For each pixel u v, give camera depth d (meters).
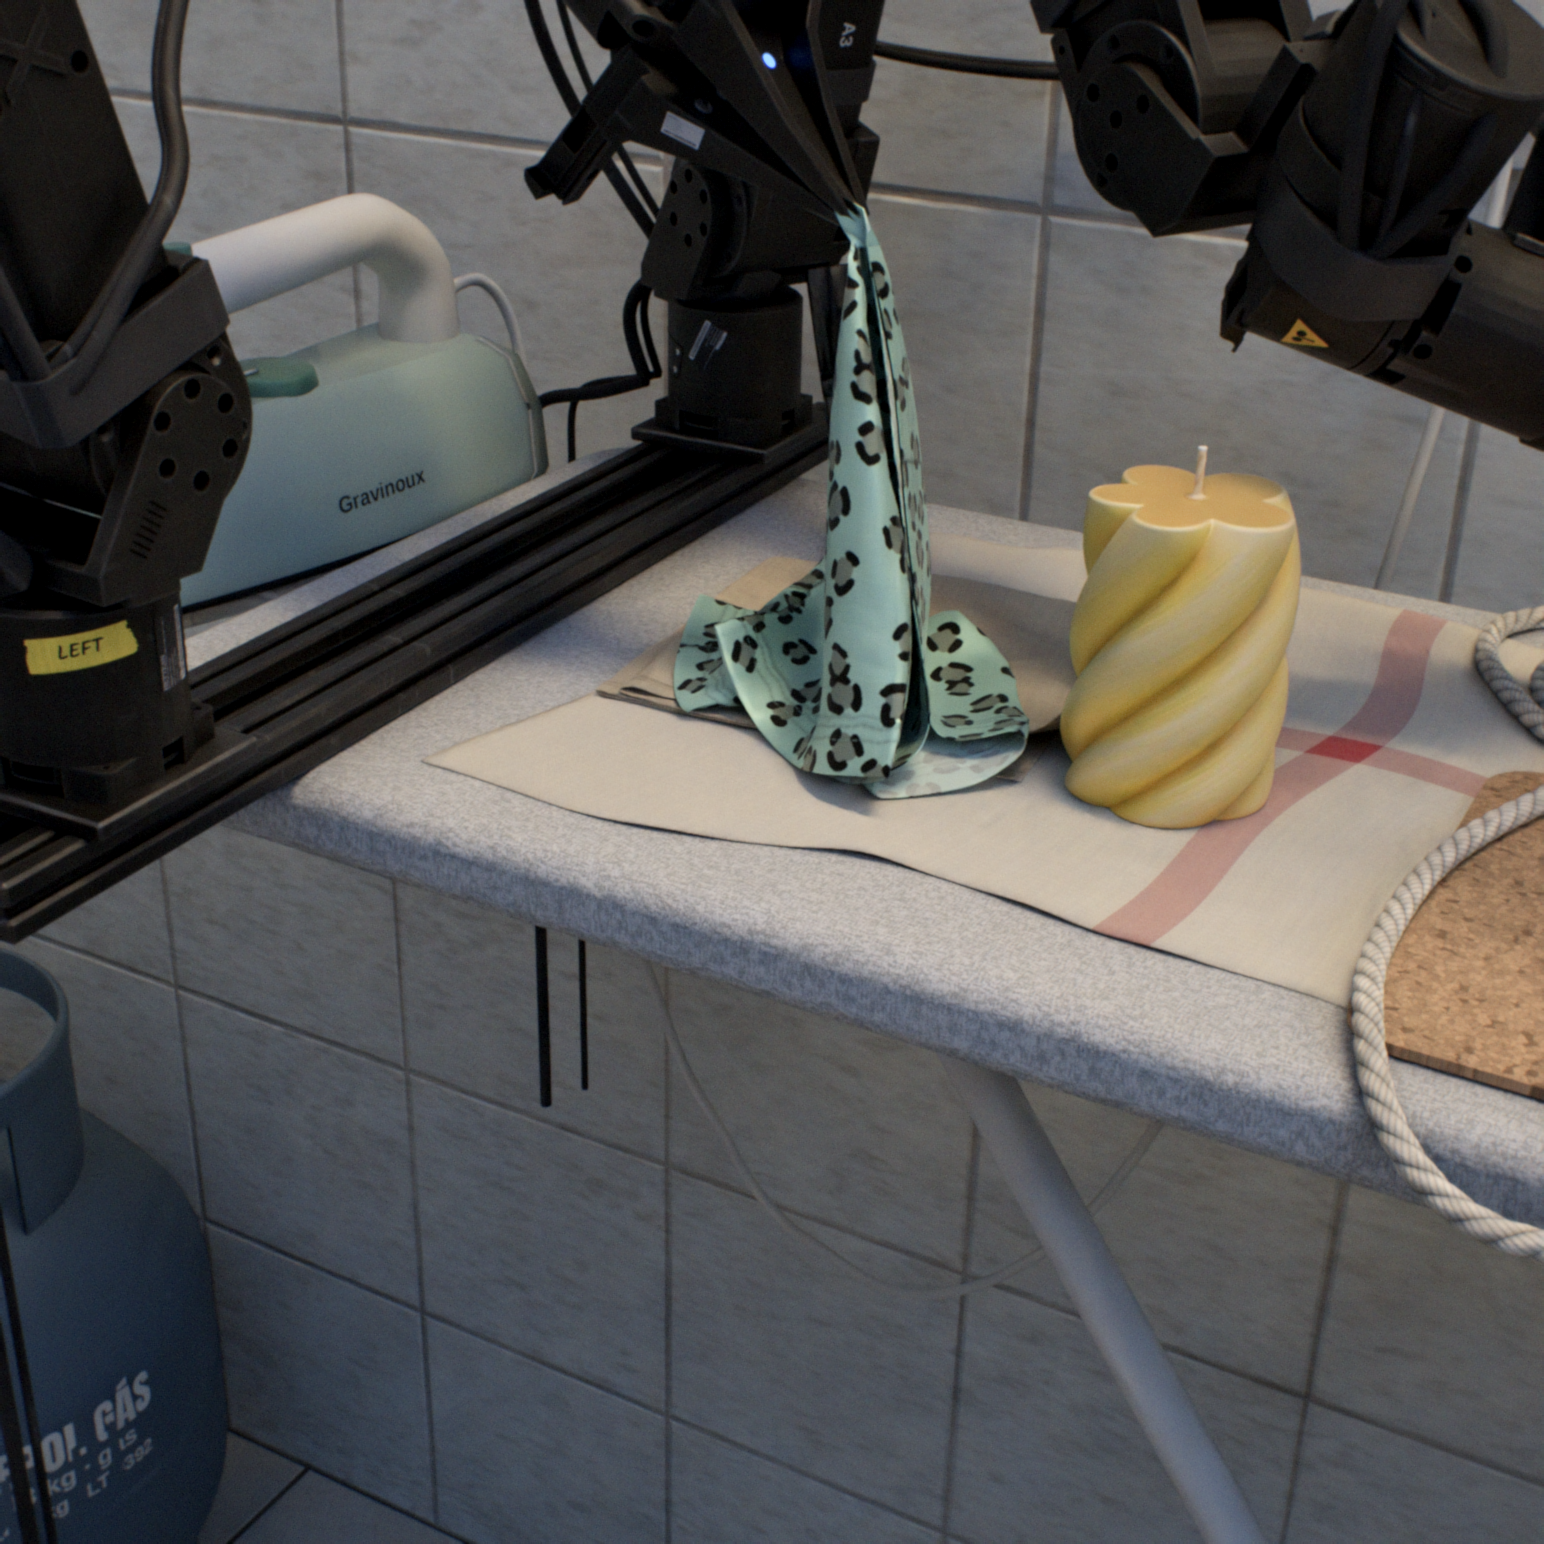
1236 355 0.946
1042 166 0.958
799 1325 1.311
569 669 0.793
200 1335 1.390
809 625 0.771
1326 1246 1.099
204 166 1.197
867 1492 1.336
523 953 1.307
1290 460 0.952
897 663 0.685
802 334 1.050
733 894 0.643
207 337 0.613
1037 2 0.726
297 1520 1.581
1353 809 0.701
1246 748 0.678
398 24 1.098
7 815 0.646
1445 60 0.602
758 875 0.654
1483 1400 1.088
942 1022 0.609
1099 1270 0.813
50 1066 1.287
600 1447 1.449
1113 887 0.649
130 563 0.603
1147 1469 1.216
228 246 0.869
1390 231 0.630
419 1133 1.419
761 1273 1.310
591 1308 1.400
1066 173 0.953
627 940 0.657
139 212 0.589
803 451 1.004
